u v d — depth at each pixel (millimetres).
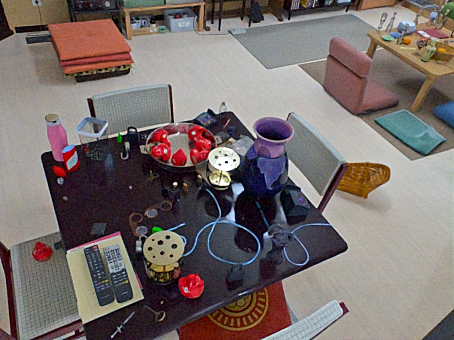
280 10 4485
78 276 1295
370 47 3556
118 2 3584
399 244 2263
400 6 5159
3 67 3274
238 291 1321
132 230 1468
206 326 1401
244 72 3590
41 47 3578
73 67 3025
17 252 1663
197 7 3933
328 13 4808
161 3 3778
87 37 3212
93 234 1440
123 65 3215
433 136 2973
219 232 1495
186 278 1256
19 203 2246
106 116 2027
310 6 4545
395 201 2517
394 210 2458
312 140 1901
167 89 2108
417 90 3584
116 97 2005
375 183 2479
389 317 1928
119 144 1824
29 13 3671
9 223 2140
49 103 2970
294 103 3274
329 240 1514
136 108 2088
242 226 1526
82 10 3511
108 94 1985
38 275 1589
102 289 1240
